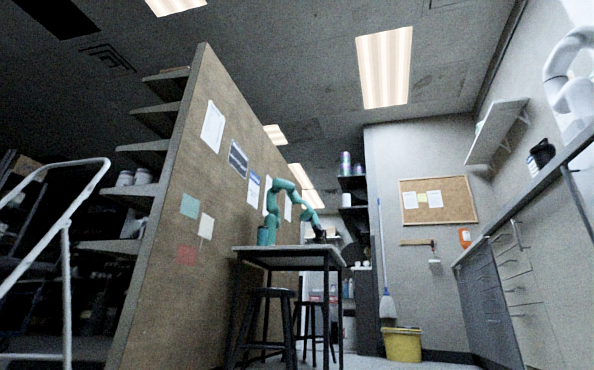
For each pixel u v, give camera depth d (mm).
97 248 1463
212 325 1767
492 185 3392
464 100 3709
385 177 3790
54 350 2701
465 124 3814
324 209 7554
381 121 4160
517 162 2745
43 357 1103
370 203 3693
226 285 1958
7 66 3508
